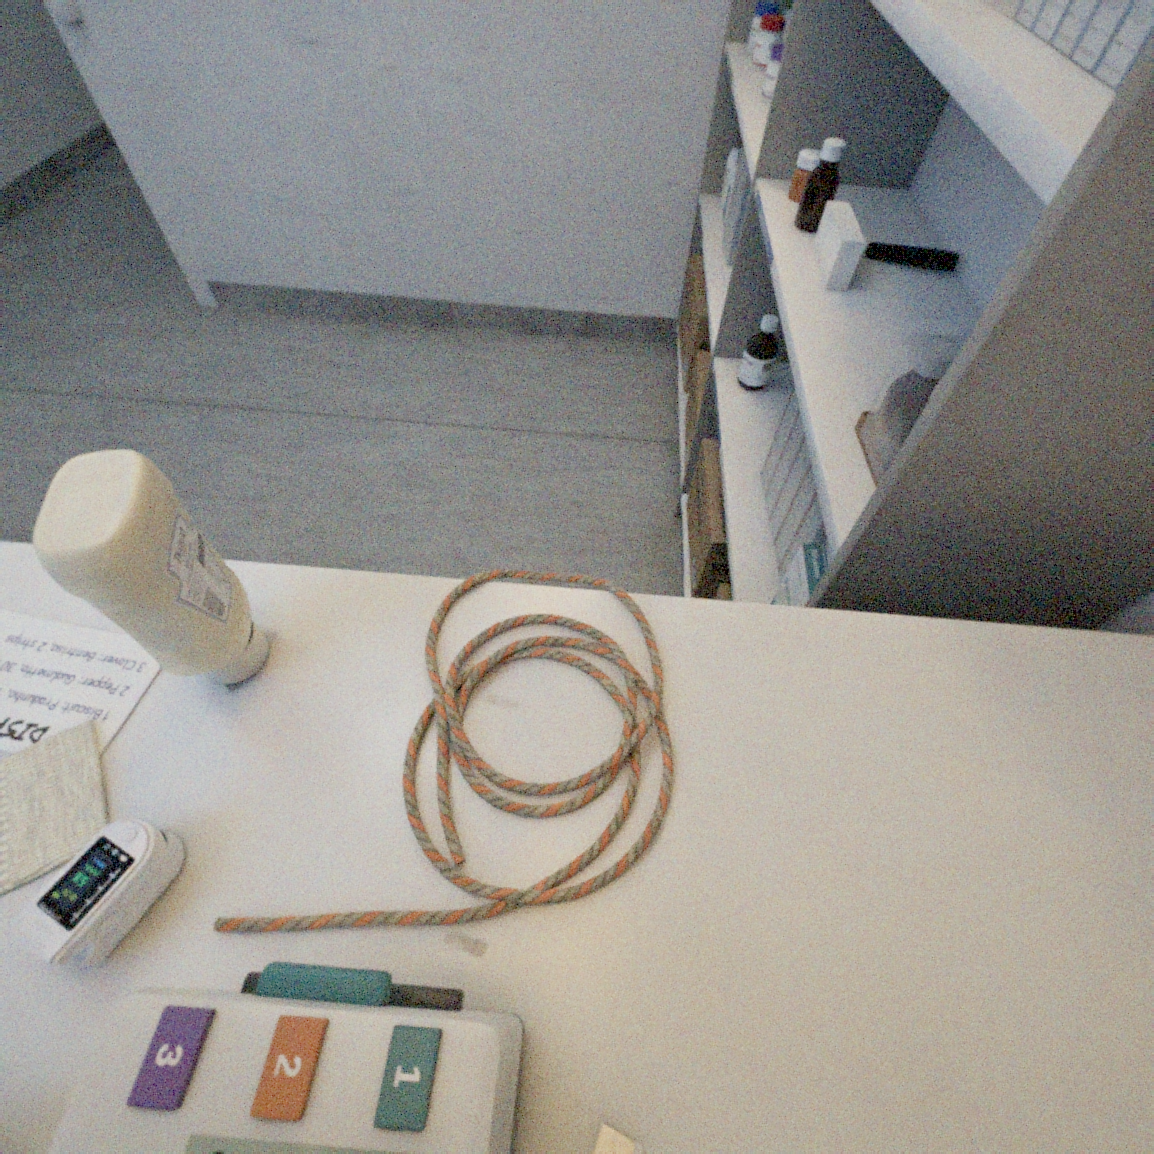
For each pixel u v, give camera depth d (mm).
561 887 312
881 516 472
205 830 321
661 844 326
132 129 1787
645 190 1823
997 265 757
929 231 918
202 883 306
